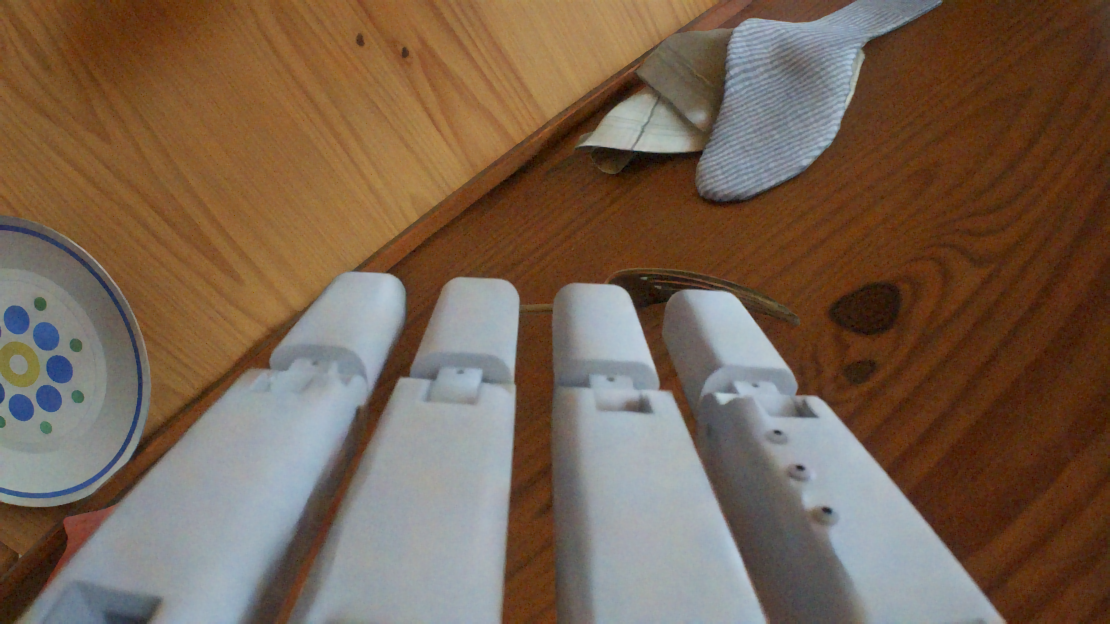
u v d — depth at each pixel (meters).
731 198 0.237
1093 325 0.115
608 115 0.326
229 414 0.059
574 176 0.355
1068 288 0.125
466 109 0.453
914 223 0.172
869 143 0.216
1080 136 0.155
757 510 0.056
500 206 0.386
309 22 0.389
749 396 0.069
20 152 0.345
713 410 0.072
